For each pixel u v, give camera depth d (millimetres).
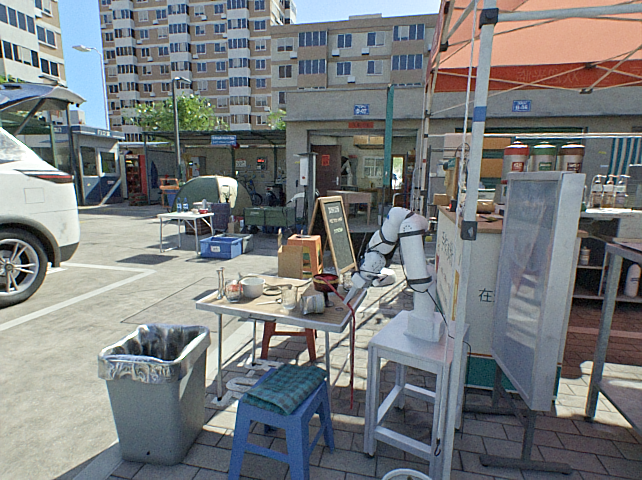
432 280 1346
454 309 2047
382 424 1673
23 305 3084
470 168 1071
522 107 7214
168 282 3809
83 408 1750
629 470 1431
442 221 2889
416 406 1809
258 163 14145
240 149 14353
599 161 7094
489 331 1858
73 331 2596
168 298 3316
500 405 1829
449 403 1219
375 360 1375
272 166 14190
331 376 2068
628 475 1406
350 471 1403
